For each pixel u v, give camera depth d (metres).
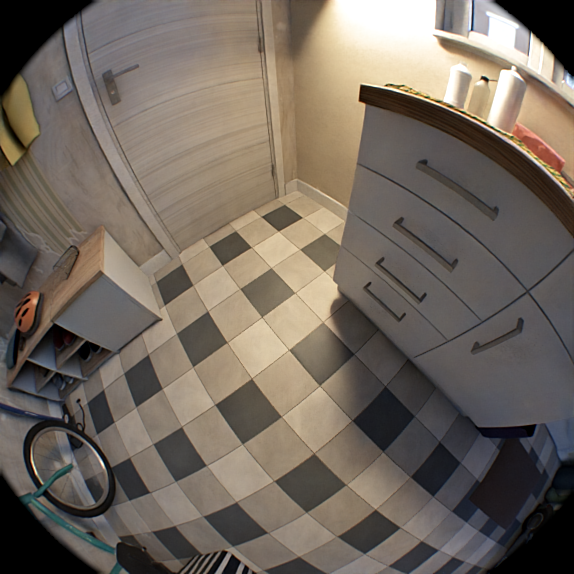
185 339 0.859
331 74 0.601
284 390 0.740
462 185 0.240
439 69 0.292
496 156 0.149
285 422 0.671
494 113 0.229
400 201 0.372
